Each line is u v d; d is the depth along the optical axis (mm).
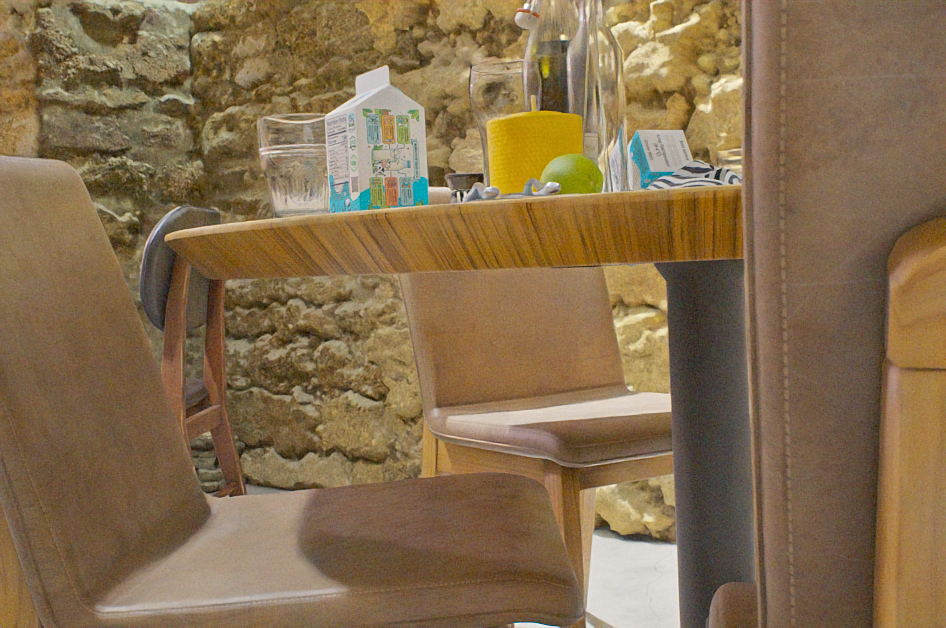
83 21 3348
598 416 1702
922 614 340
